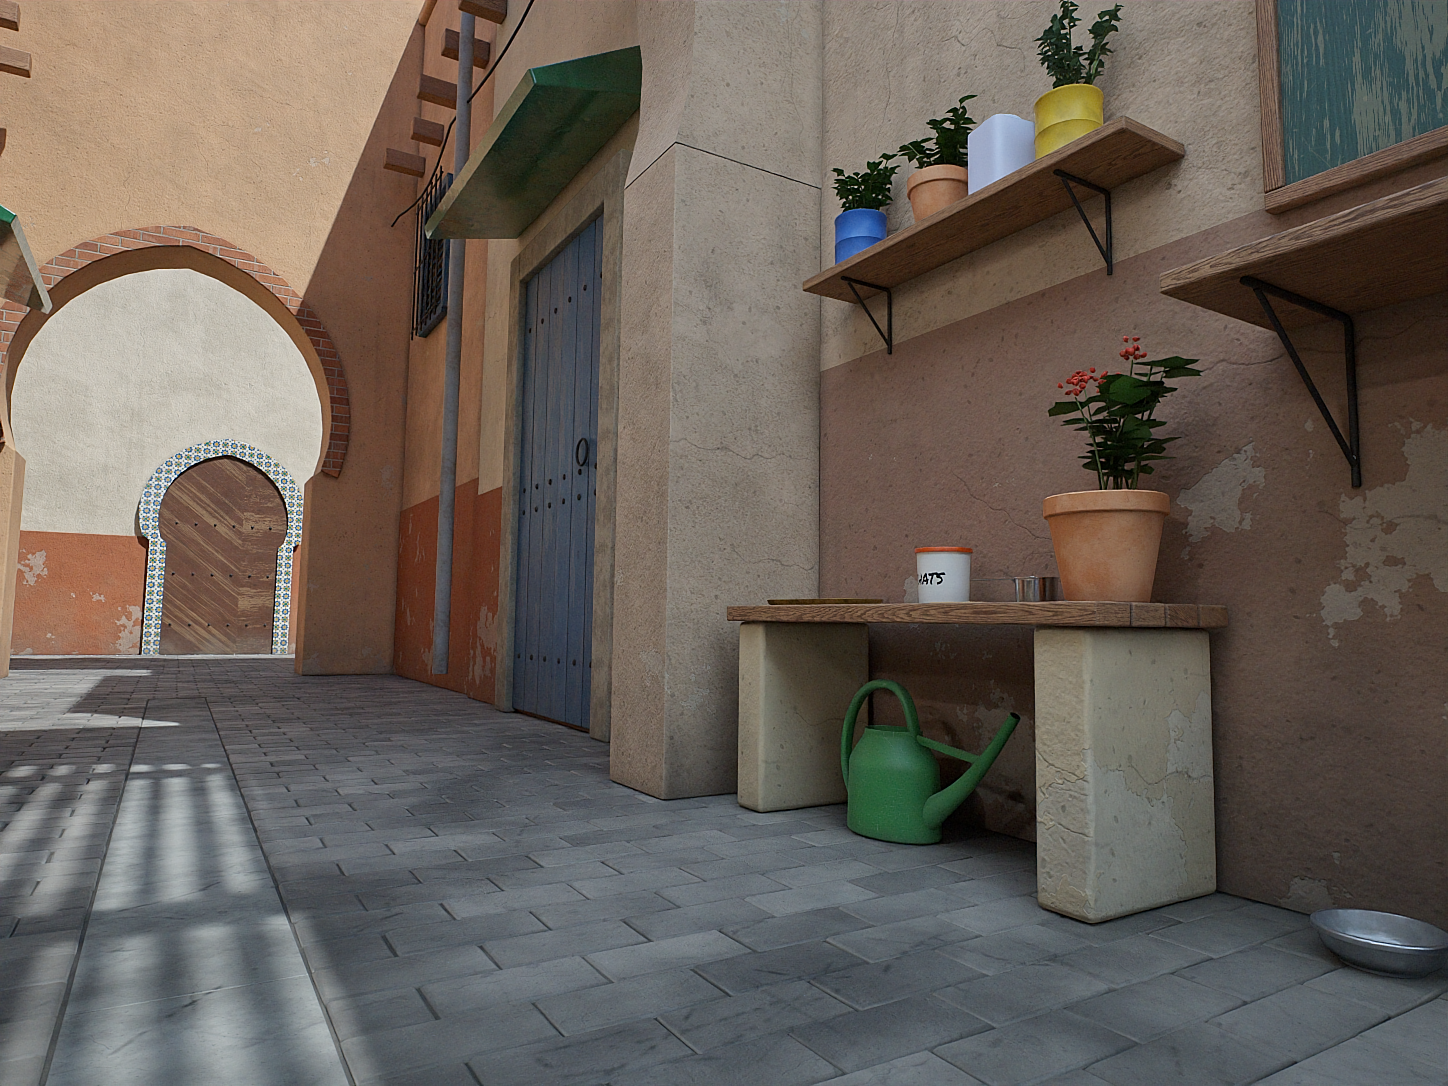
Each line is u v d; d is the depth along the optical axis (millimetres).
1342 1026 945
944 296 2030
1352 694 1283
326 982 1025
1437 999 1018
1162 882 1334
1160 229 1583
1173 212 1563
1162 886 1334
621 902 1333
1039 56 1835
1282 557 1376
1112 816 1285
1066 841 1292
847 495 2284
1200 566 1486
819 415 2399
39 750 2680
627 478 2348
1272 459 1397
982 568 1889
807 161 2435
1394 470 1254
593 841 1699
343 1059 859
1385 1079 833
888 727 1866
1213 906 1352
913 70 2162
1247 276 1168
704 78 2279
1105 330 1667
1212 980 1067
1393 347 1264
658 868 1524
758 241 2333
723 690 2189
